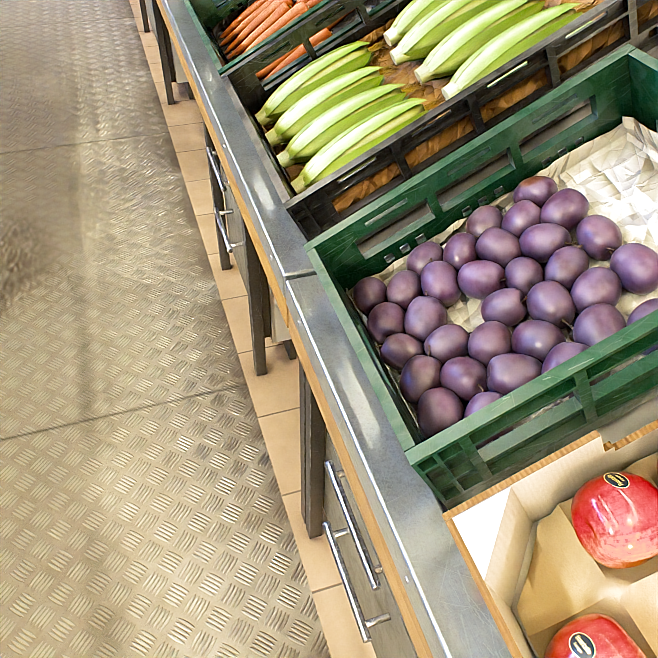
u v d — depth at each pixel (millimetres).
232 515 1201
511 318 616
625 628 461
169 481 1251
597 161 714
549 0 884
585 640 416
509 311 613
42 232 1832
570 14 826
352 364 659
